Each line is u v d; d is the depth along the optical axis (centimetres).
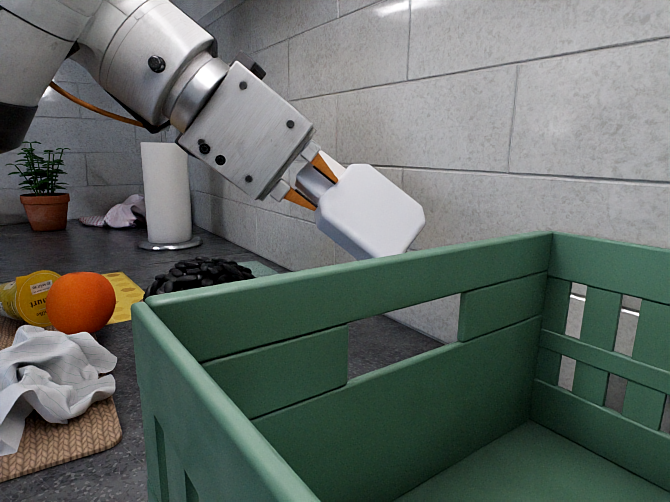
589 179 37.5
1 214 128.9
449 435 30.2
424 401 27.9
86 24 30.4
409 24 52.4
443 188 50.7
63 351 39.8
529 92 40.8
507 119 43.0
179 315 17.6
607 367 31.2
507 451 32.8
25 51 26.1
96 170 140.0
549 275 33.8
